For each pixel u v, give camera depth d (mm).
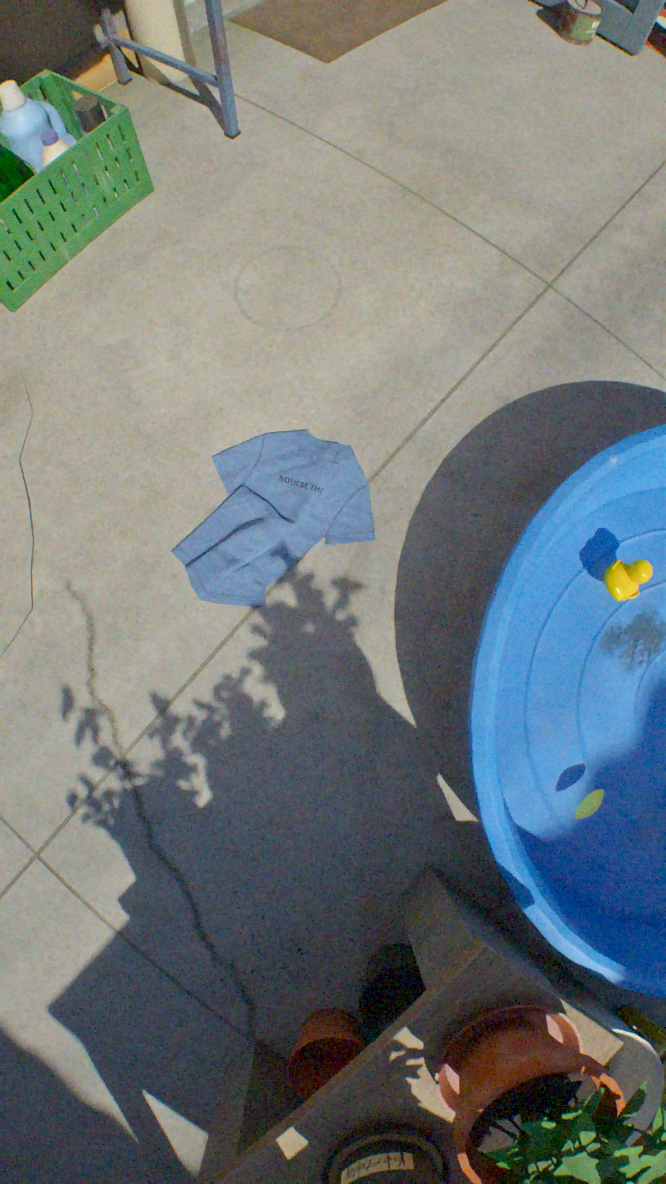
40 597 1049
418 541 1067
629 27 1244
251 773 999
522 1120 416
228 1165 537
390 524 1072
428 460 1092
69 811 984
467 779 997
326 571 1057
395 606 1047
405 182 1210
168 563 1060
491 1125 431
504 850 768
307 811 989
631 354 1137
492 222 1191
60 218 1059
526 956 784
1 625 1040
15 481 1087
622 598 974
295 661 1031
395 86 1272
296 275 1162
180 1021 918
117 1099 883
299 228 1184
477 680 812
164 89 1274
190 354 1130
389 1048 551
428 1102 537
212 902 959
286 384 1118
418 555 1063
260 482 1080
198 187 1206
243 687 1024
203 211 1193
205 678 1026
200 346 1133
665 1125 329
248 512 1065
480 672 813
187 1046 909
